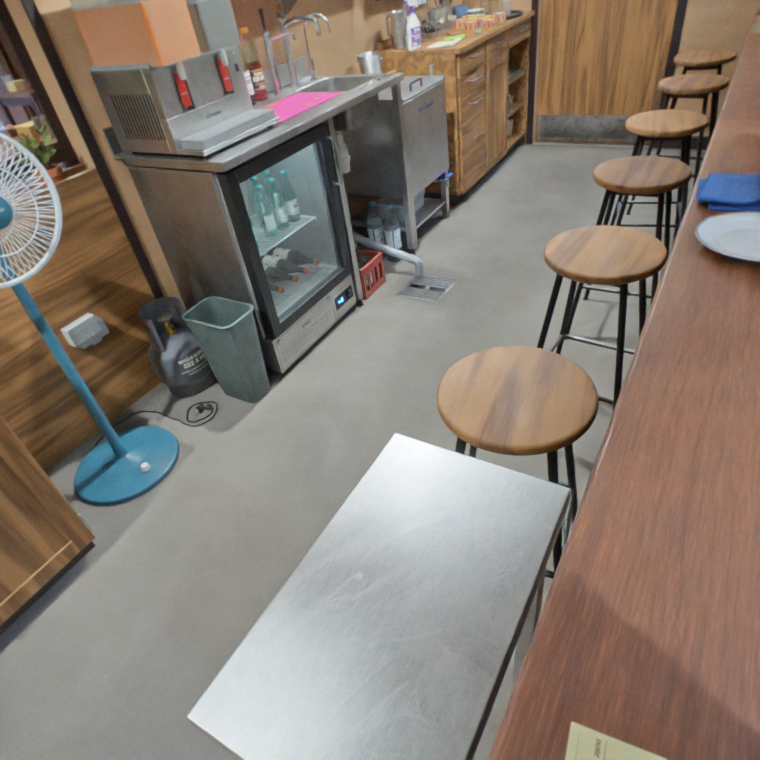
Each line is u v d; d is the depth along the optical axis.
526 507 0.783
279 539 1.684
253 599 1.536
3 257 1.495
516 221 3.247
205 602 1.548
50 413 2.018
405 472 0.864
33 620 1.574
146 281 2.238
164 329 2.296
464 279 2.789
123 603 1.580
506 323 2.435
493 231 3.182
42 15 1.700
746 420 0.577
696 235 0.863
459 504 0.802
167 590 1.595
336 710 0.606
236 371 2.105
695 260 0.841
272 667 0.652
